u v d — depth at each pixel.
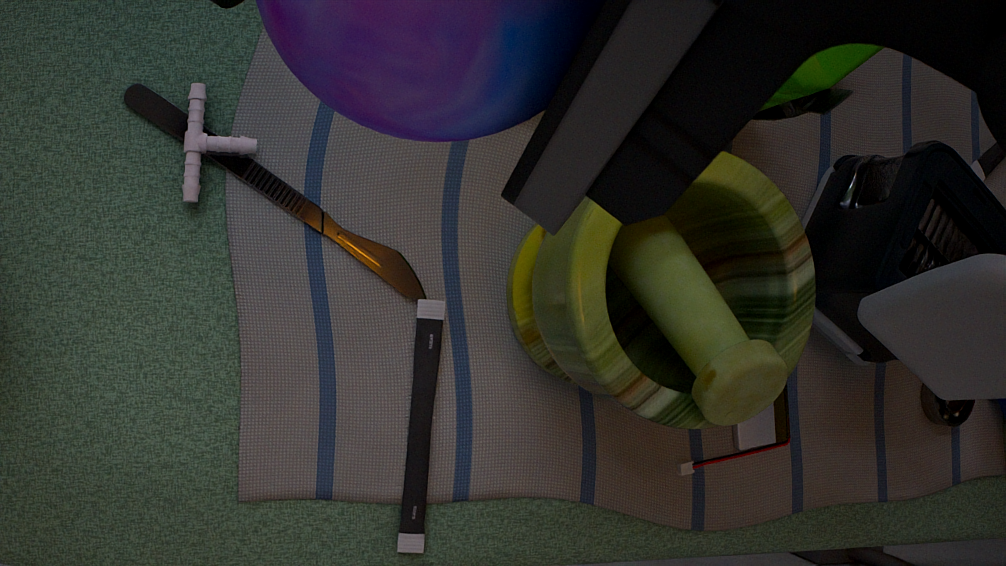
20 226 0.321
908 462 0.429
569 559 0.407
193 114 0.315
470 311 0.365
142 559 0.366
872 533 0.437
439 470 0.380
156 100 0.316
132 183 0.326
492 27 0.063
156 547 0.366
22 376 0.337
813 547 0.434
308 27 0.066
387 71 0.067
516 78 0.068
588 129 0.066
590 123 0.065
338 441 0.368
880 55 0.367
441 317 0.358
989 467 0.441
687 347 0.283
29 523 0.353
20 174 0.316
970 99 0.383
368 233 0.348
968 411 0.418
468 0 0.061
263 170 0.332
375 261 0.348
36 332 0.333
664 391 0.288
